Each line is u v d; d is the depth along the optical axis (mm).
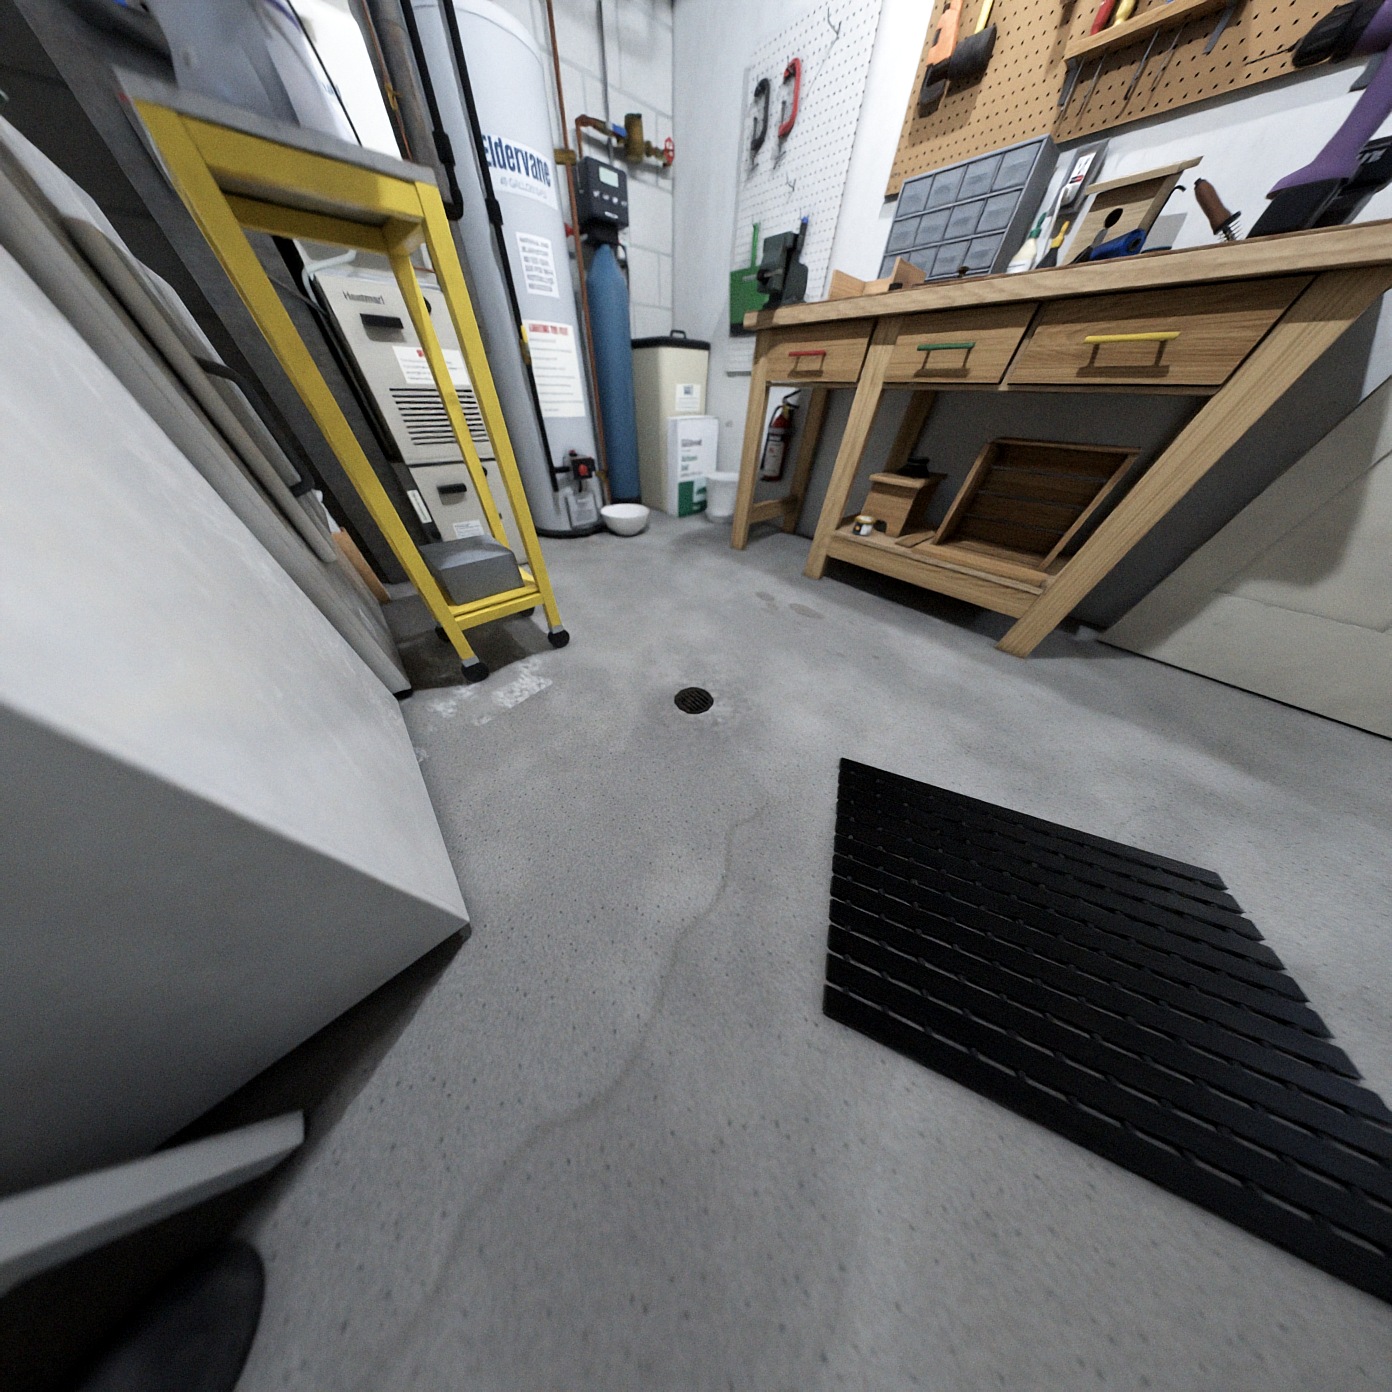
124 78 349
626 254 1619
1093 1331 317
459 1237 345
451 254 546
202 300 1138
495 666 1043
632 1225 352
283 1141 362
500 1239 345
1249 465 956
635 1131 397
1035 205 1000
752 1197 366
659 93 1546
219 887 262
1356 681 886
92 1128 303
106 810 199
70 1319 311
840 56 1155
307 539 696
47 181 470
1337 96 713
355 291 933
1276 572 913
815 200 1358
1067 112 916
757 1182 373
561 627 1073
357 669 703
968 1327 317
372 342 998
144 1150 354
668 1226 352
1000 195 972
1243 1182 376
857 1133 399
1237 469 972
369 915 379
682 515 2283
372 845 383
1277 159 776
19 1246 213
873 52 1115
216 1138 318
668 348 1785
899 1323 318
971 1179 377
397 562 1413
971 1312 322
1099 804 730
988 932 542
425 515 1305
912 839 656
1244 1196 365
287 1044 406
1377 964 530
